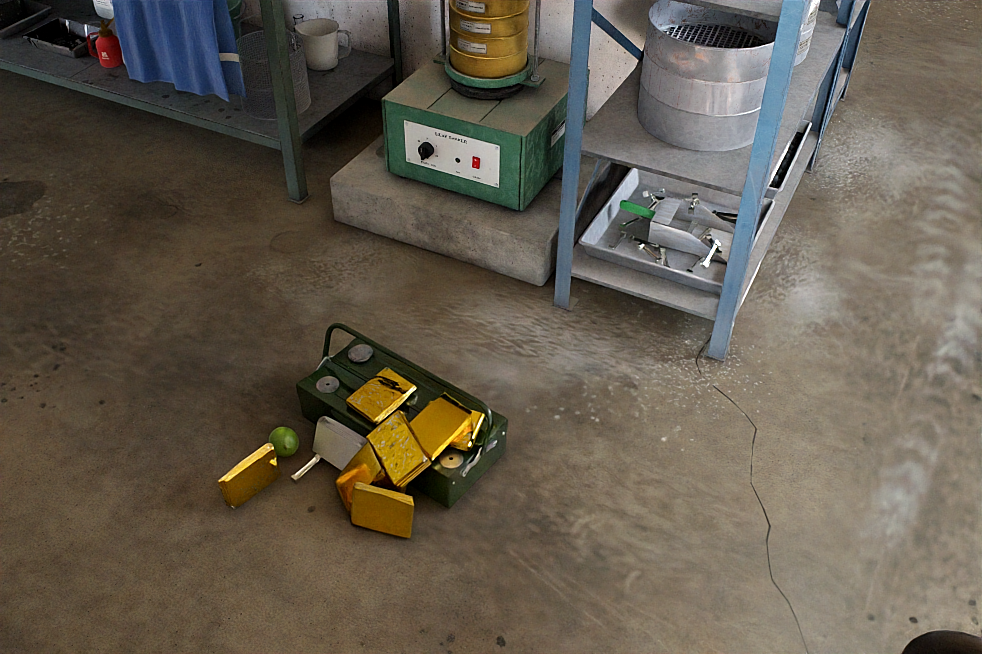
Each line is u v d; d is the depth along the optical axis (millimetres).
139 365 2256
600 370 2259
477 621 1752
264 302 2436
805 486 1998
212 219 2712
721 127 2080
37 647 1697
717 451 2070
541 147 2450
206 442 2075
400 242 2636
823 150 3035
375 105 3226
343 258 2579
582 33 1942
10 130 3089
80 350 2293
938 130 3145
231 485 1897
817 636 1732
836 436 2106
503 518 1930
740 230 2048
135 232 2662
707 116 2061
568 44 2779
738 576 1829
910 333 2370
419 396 2049
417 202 2538
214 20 2435
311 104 2819
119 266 2544
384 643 1716
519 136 2334
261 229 2677
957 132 3138
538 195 2569
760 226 2420
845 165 2968
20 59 3042
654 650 1710
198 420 2124
